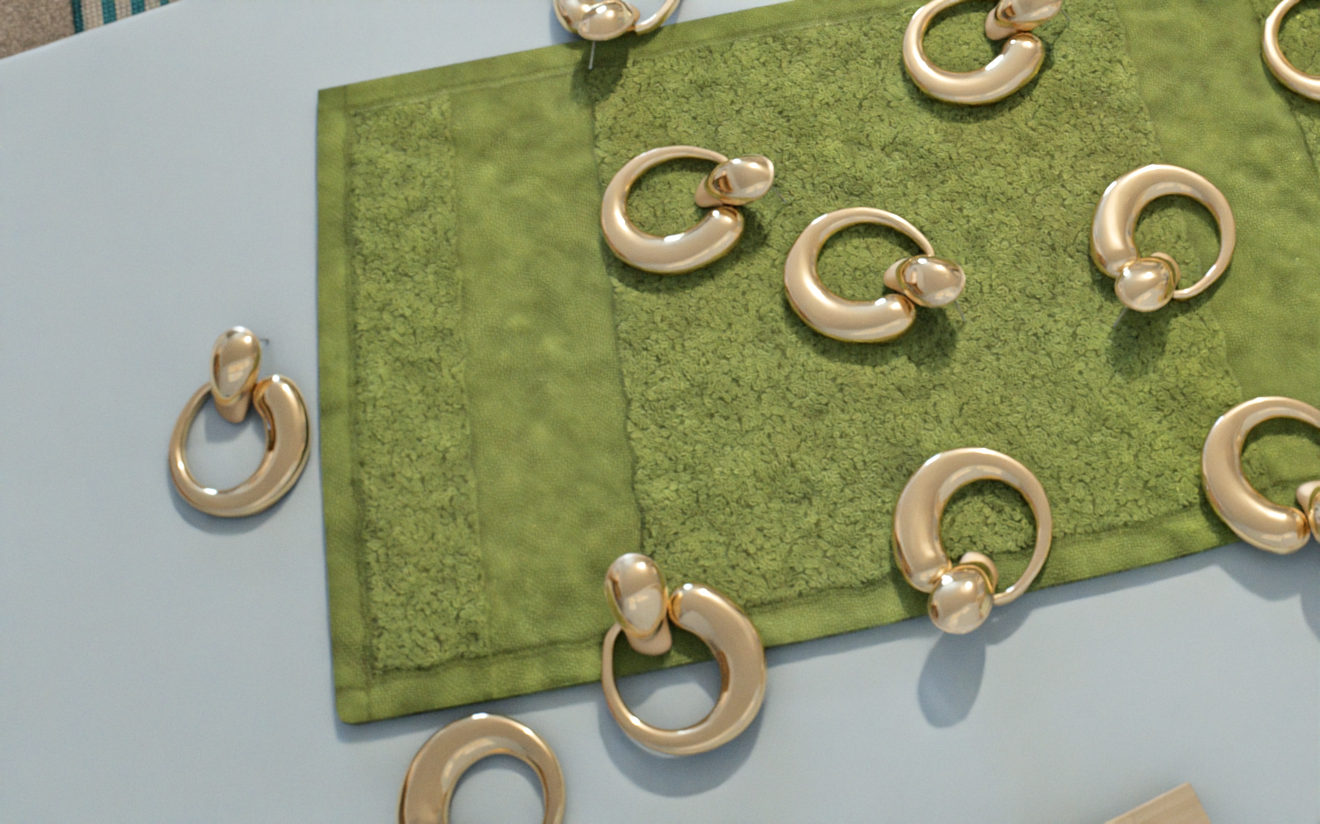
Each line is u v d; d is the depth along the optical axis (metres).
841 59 0.489
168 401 0.423
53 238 0.450
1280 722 0.384
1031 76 0.482
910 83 0.485
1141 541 0.406
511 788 0.369
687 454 0.417
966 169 0.468
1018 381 0.431
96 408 0.420
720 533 0.405
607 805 0.368
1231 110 0.481
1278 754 0.379
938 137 0.474
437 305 0.439
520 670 0.382
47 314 0.436
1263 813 0.371
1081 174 0.468
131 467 0.411
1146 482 0.415
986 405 0.427
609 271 0.447
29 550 0.396
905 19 0.498
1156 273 0.434
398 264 0.446
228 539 0.401
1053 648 0.394
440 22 0.498
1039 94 0.483
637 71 0.485
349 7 0.501
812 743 0.379
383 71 0.487
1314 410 0.423
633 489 0.411
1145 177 0.462
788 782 0.373
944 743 0.379
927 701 0.385
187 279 0.444
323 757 0.370
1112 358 0.435
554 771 0.368
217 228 0.454
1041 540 0.402
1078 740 0.381
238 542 0.401
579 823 0.365
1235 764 0.378
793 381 0.430
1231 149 0.474
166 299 0.440
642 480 0.412
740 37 0.493
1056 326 0.441
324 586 0.396
